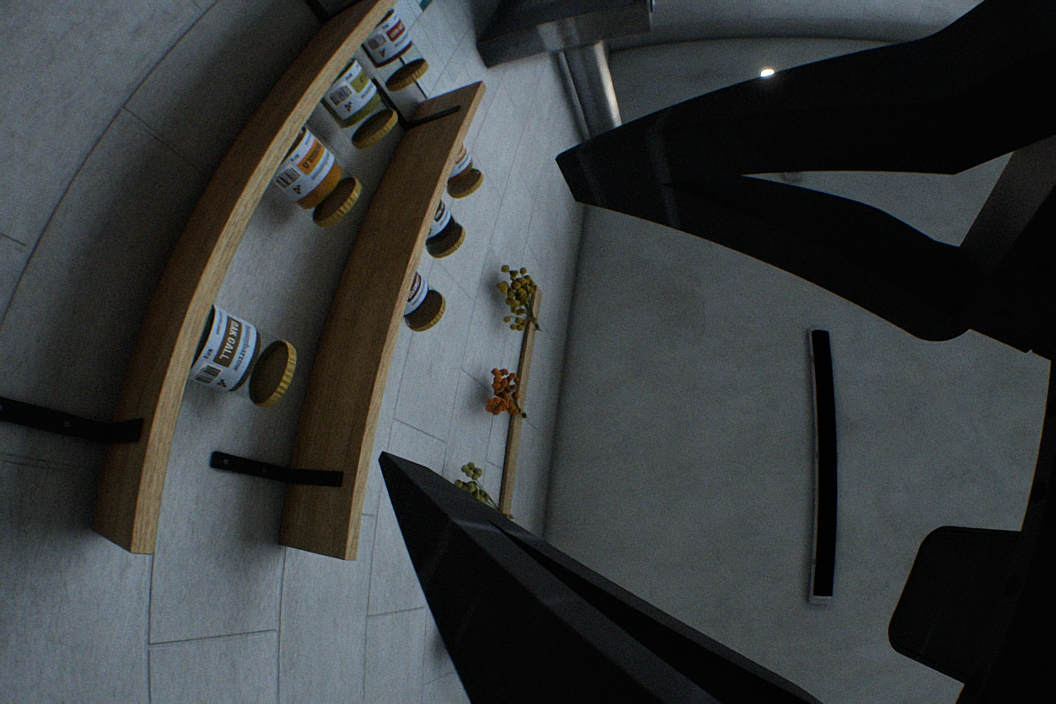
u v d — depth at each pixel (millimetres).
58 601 252
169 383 271
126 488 263
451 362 1034
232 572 487
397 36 453
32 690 213
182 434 403
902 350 1500
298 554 613
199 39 261
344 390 573
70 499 269
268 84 377
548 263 1617
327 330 613
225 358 357
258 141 322
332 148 534
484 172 1036
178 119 285
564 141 1631
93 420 286
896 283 53
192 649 414
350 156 578
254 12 305
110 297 282
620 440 1787
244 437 500
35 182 175
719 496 1640
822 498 1466
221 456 460
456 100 663
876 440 1491
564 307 1864
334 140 532
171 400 275
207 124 322
